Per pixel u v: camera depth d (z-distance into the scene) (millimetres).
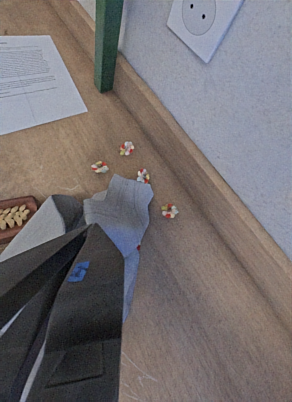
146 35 306
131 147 334
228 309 258
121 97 396
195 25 221
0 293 57
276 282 252
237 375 228
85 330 52
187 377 213
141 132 375
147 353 212
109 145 335
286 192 222
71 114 344
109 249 82
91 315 53
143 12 292
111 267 67
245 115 226
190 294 252
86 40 425
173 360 216
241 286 279
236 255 296
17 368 68
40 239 161
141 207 277
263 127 214
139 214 266
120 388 194
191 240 291
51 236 150
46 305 83
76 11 409
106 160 318
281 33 169
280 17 166
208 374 220
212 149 288
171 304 240
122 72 355
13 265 72
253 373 234
